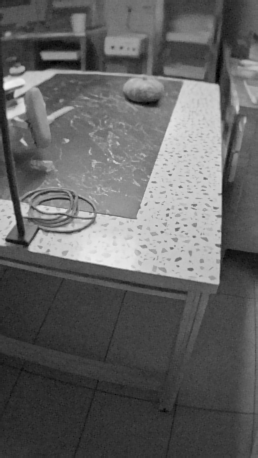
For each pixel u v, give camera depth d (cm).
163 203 87.0
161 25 254.3
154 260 71.1
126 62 301.3
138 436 106.5
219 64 330.6
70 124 125.6
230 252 182.9
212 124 132.3
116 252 72.5
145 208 85.0
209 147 114.6
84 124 125.7
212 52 260.7
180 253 73.0
